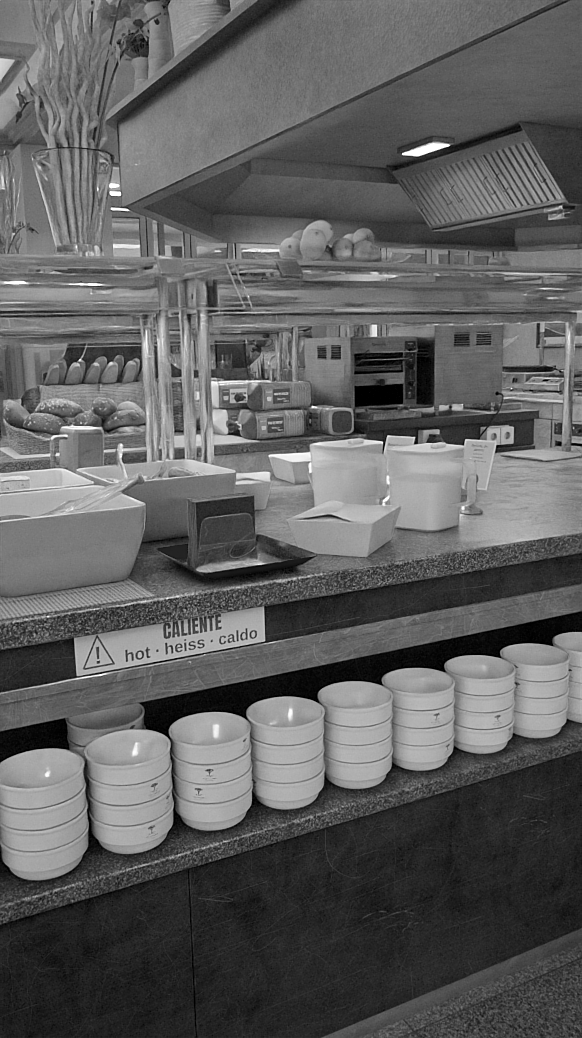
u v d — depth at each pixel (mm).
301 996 1573
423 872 1660
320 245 1984
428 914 1682
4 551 1271
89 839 1431
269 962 1530
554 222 6558
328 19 2467
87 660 1293
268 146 2961
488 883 1742
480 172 5149
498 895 1760
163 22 3745
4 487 1617
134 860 1369
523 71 3765
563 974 1806
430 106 4294
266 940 1520
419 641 1566
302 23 2590
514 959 1813
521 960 1823
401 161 5580
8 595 1305
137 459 3445
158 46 3748
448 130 4790
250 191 5507
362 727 1524
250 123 2941
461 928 1728
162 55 3754
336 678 1865
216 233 5626
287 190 5594
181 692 1370
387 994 1666
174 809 1518
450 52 2047
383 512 1579
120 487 1459
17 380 7948
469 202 5428
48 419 3499
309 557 1432
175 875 1420
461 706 1666
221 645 1389
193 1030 1480
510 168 4955
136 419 3636
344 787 1562
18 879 1326
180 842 1416
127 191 4075
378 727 1533
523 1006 1721
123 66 5313
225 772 1408
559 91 4081
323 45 2504
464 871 1708
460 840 1691
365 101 2439
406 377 4178
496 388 4331
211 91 3179
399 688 1693
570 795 1811
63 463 2064
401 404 4194
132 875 1351
